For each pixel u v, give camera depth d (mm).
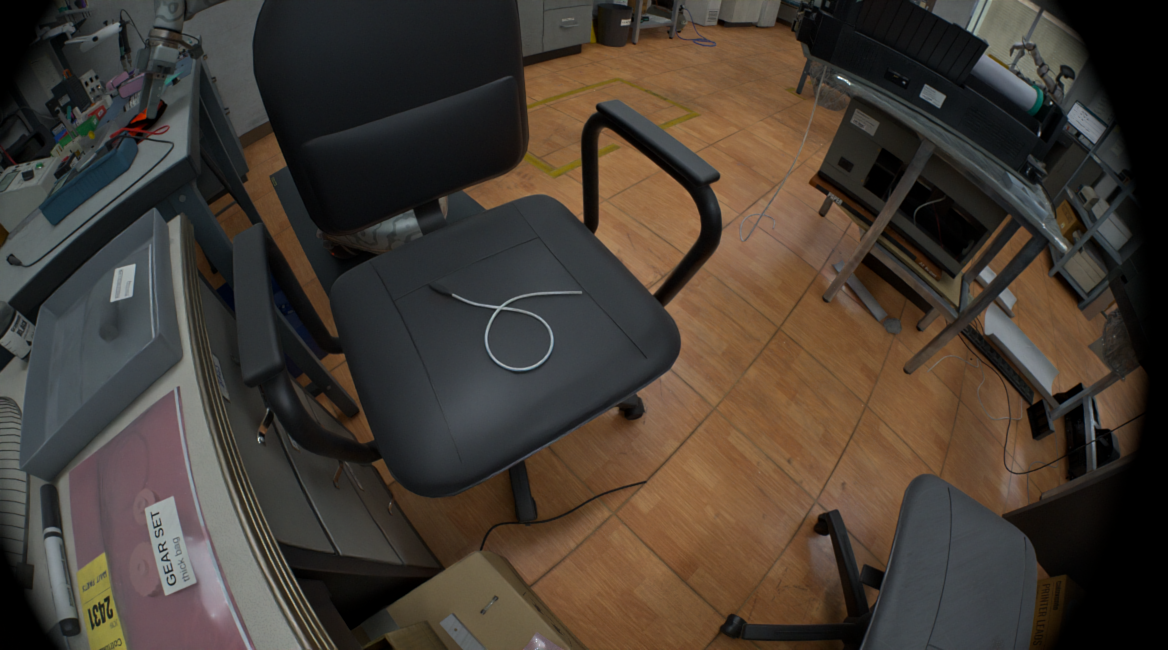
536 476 930
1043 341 1188
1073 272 1369
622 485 919
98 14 767
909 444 942
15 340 194
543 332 626
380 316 643
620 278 710
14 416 179
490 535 843
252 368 328
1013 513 652
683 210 1514
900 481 876
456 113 627
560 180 1598
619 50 2716
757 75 2671
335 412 999
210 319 371
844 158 1011
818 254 1414
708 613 729
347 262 1316
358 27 448
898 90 743
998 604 307
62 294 249
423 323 631
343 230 665
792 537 821
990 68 547
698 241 585
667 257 1358
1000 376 1072
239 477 209
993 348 1126
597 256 738
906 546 425
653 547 830
